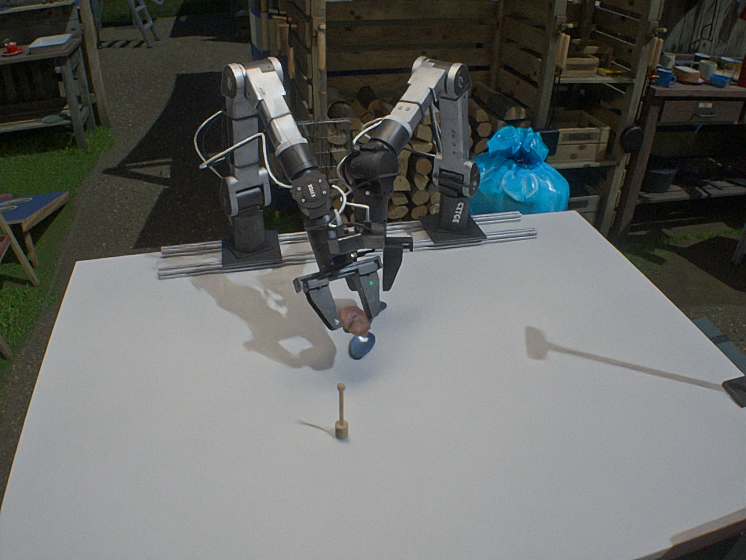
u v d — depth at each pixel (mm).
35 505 733
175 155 3978
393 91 2857
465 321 1110
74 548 685
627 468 819
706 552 1299
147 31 8006
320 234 916
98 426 862
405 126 980
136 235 3041
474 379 977
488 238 1346
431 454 843
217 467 811
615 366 1007
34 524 708
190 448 837
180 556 690
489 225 1430
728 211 3471
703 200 3590
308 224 926
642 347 1051
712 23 2968
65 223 3135
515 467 824
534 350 1042
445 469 820
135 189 3516
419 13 2668
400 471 816
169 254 1272
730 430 875
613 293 1197
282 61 2770
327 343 1048
